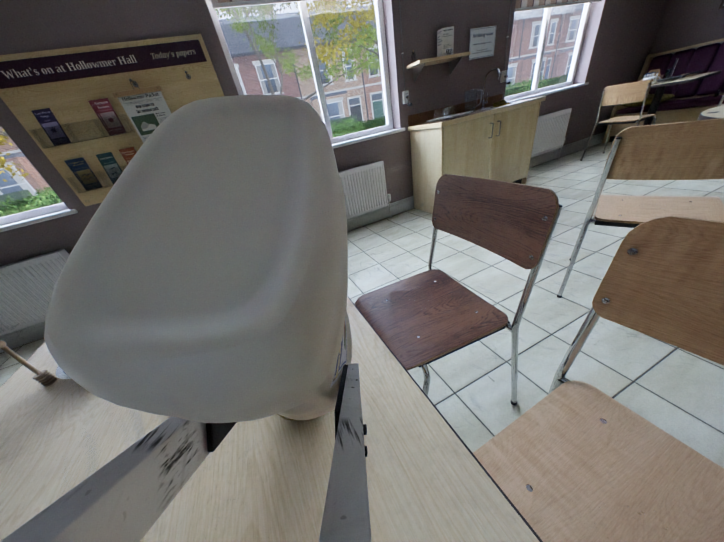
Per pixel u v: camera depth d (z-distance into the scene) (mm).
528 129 2653
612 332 1140
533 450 473
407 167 2843
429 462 250
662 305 408
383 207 2930
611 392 932
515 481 441
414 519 217
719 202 1070
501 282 1584
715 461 727
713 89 3168
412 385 323
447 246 2113
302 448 284
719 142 823
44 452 344
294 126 52
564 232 1943
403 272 1903
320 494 245
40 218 1800
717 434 776
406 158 2790
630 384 943
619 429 475
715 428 789
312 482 254
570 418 505
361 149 2546
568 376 1012
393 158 2728
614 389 939
